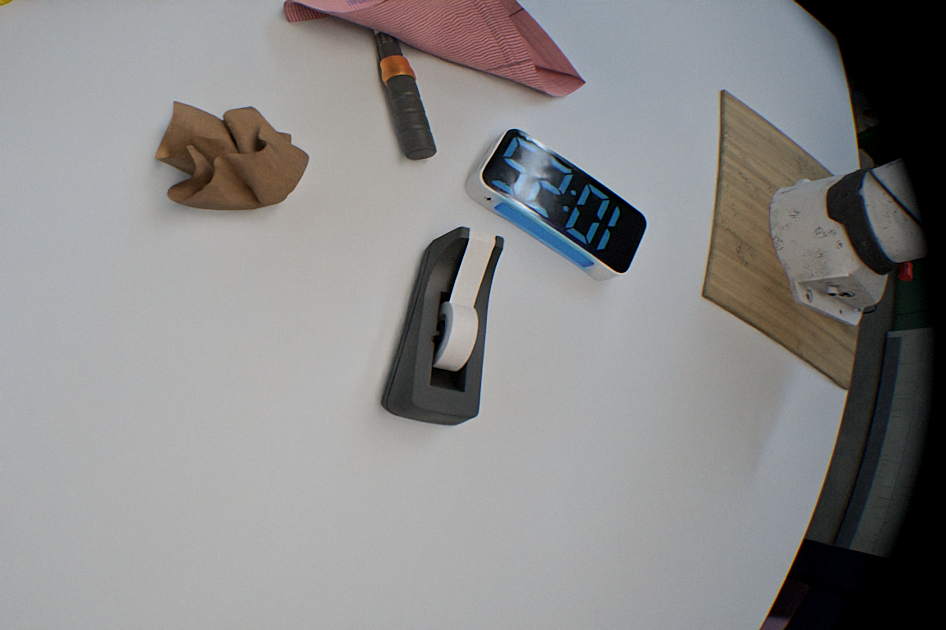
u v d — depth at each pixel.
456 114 0.492
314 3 0.462
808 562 0.860
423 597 0.461
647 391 0.473
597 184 0.453
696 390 0.473
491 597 0.461
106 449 0.472
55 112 0.493
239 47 0.497
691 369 0.474
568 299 0.480
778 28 0.510
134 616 0.461
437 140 0.490
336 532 0.466
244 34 0.499
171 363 0.477
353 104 0.493
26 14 0.502
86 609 0.462
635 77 0.498
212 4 0.501
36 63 0.497
